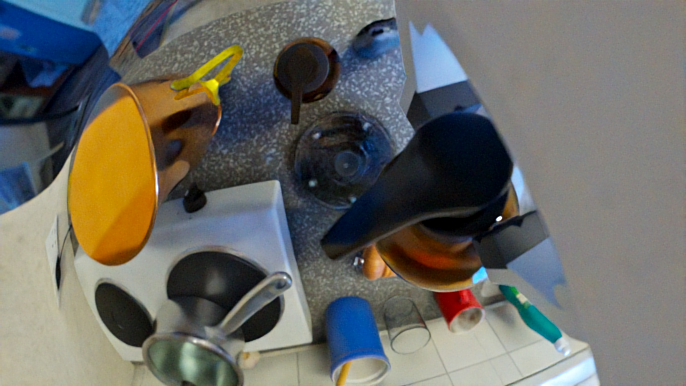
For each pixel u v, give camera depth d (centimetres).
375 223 5.4
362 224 5.4
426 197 5.4
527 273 6.3
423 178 5.4
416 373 53.1
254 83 25.5
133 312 26.7
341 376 42.4
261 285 25.2
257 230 29.8
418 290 56.3
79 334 17.3
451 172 5.4
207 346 26.3
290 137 31.4
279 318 38.4
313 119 31.1
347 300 49.7
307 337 43.3
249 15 19.7
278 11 21.0
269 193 30.6
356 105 31.9
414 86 6.3
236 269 30.6
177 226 25.2
